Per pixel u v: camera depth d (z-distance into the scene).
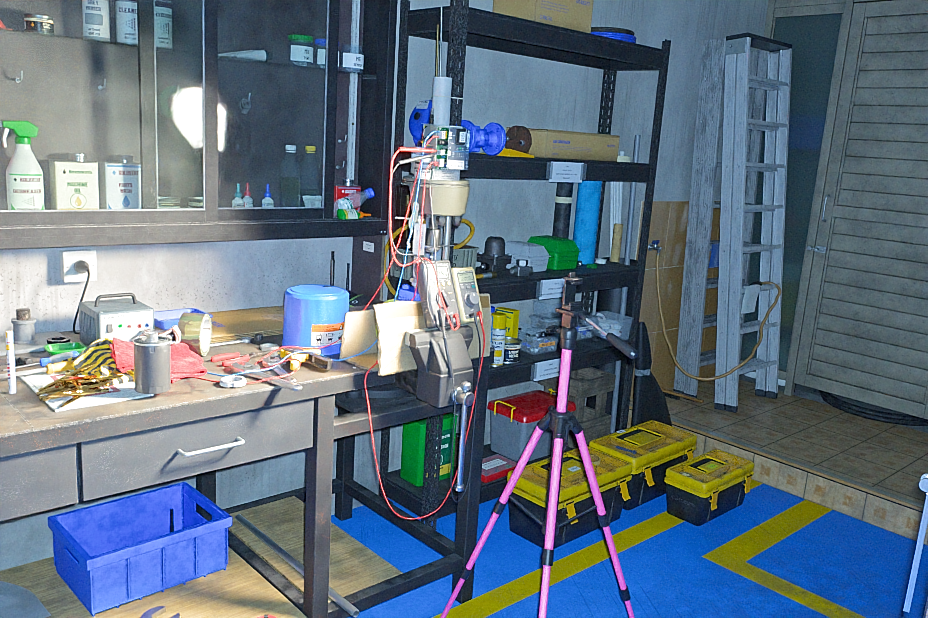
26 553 2.308
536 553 2.861
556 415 1.957
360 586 2.291
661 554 2.915
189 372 1.904
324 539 2.089
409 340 2.040
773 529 3.172
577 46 2.971
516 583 2.657
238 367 1.959
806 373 4.426
